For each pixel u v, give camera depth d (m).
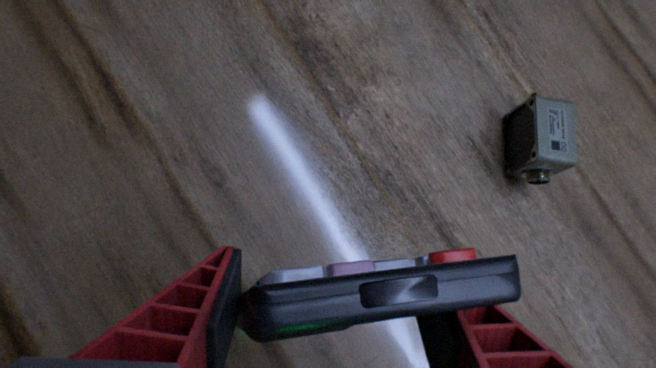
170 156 0.266
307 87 0.293
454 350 0.102
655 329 0.302
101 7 0.279
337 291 0.080
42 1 0.272
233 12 0.295
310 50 0.300
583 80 0.338
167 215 0.258
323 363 0.257
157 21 0.284
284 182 0.276
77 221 0.249
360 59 0.306
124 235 0.252
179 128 0.271
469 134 0.309
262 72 0.290
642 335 0.300
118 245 0.250
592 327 0.294
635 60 0.352
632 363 0.294
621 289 0.304
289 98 0.289
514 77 0.327
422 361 0.268
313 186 0.279
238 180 0.271
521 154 0.293
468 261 0.087
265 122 0.282
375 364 0.262
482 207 0.298
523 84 0.327
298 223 0.272
